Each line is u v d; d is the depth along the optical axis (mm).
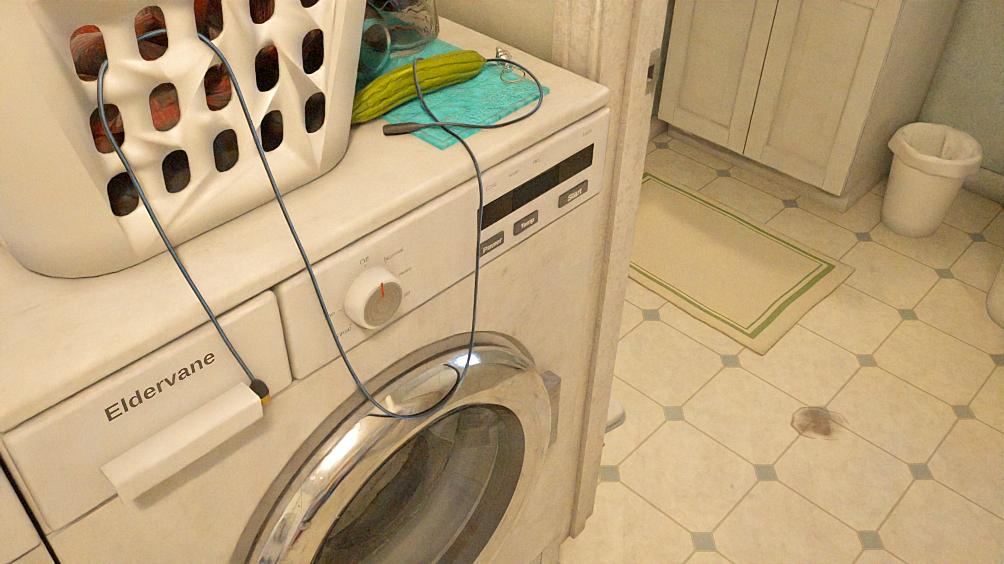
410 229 815
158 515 751
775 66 2346
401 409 883
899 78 2289
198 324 682
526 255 999
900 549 1643
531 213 954
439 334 942
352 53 757
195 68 637
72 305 671
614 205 1157
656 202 2514
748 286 2228
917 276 2279
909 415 1904
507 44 1087
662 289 2208
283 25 674
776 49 2320
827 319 2143
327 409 858
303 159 779
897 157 2326
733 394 1944
